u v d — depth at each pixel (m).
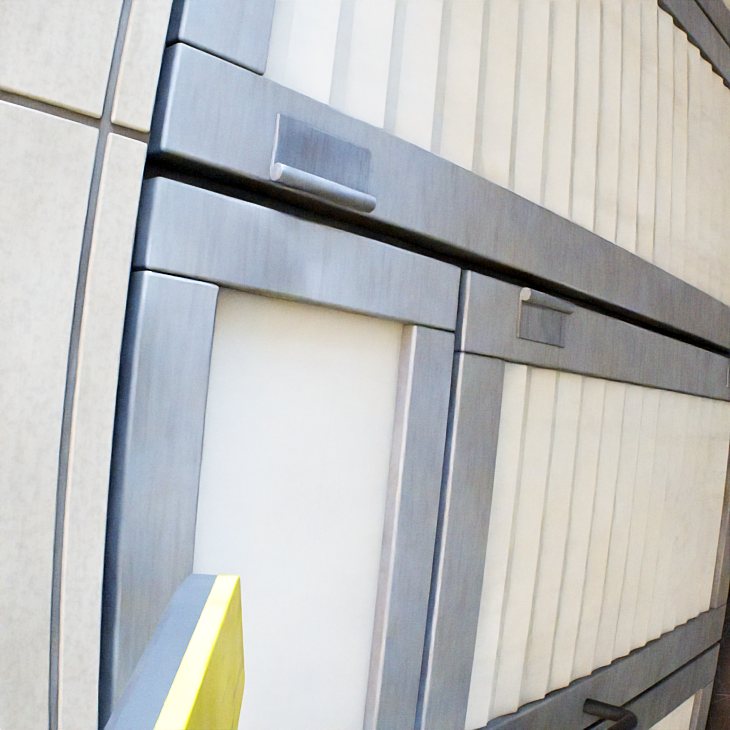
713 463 0.668
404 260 0.330
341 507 0.319
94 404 0.223
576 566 0.474
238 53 0.260
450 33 0.359
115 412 0.229
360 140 0.307
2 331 0.200
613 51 0.488
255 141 0.268
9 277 0.201
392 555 0.335
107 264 0.224
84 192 0.216
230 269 0.263
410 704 0.349
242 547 0.281
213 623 0.096
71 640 0.218
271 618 0.293
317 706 0.313
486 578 0.400
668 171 0.559
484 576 0.399
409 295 0.334
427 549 0.351
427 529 0.351
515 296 0.396
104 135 0.221
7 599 0.203
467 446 0.370
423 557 0.350
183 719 0.074
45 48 0.203
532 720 0.438
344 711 0.326
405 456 0.337
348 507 0.322
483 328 0.376
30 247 0.205
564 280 0.434
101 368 0.224
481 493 0.381
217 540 0.273
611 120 0.486
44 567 0.211
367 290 0.314
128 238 0.228
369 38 0.316
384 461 0.337
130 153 0.227
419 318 0.339
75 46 0.210
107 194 0.222
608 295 0.477
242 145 0.264
